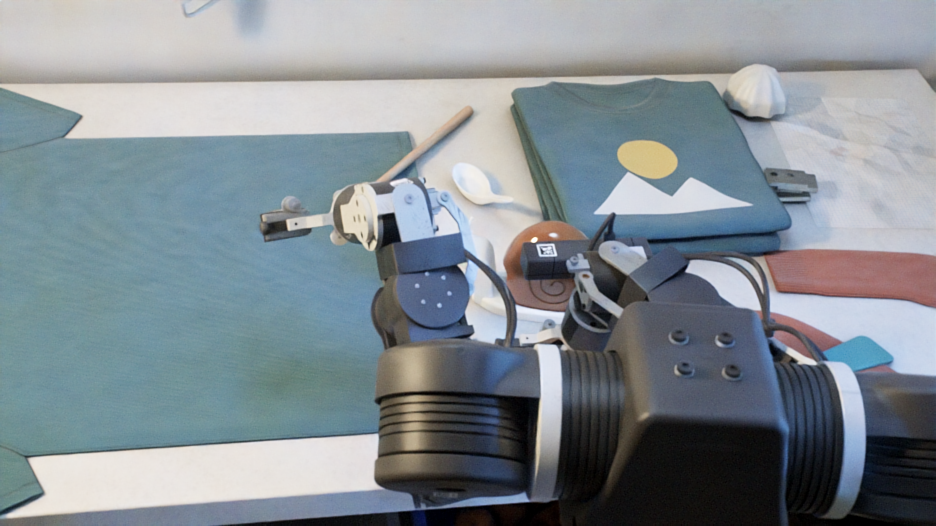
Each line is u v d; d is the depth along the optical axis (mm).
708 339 869
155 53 1803
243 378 1389
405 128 1773
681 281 1183
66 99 1758
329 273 1528
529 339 1308
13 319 1429
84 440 1308
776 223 1608
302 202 1625
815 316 1546
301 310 1476
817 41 1964
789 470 856
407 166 1688
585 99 1807
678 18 1900
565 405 848
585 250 1301
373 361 1423
